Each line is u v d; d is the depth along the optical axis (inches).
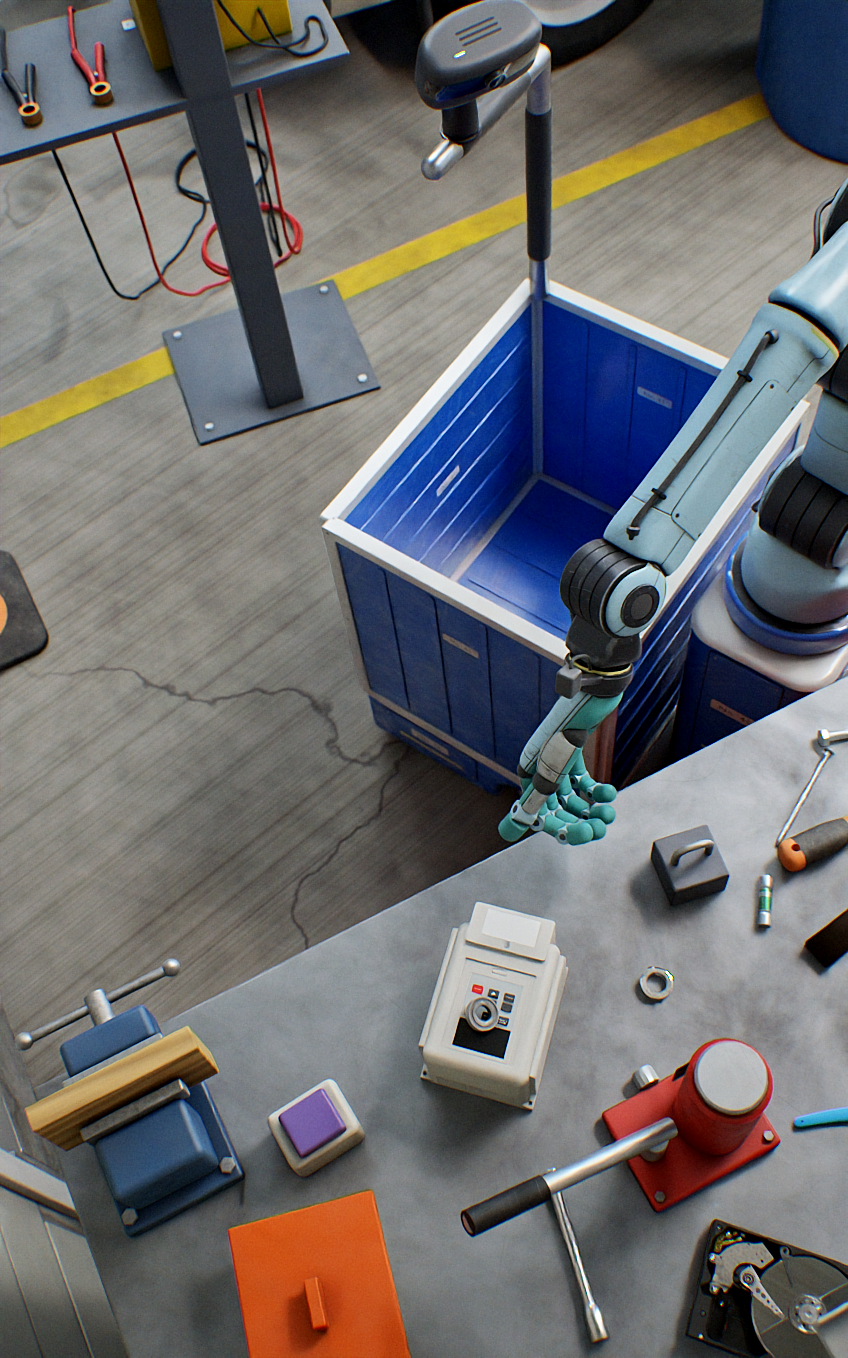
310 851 96.95
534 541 98.51
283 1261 48.72
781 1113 51.99
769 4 123.45
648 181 126.23
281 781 99.82
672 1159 50.86
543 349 89.70
